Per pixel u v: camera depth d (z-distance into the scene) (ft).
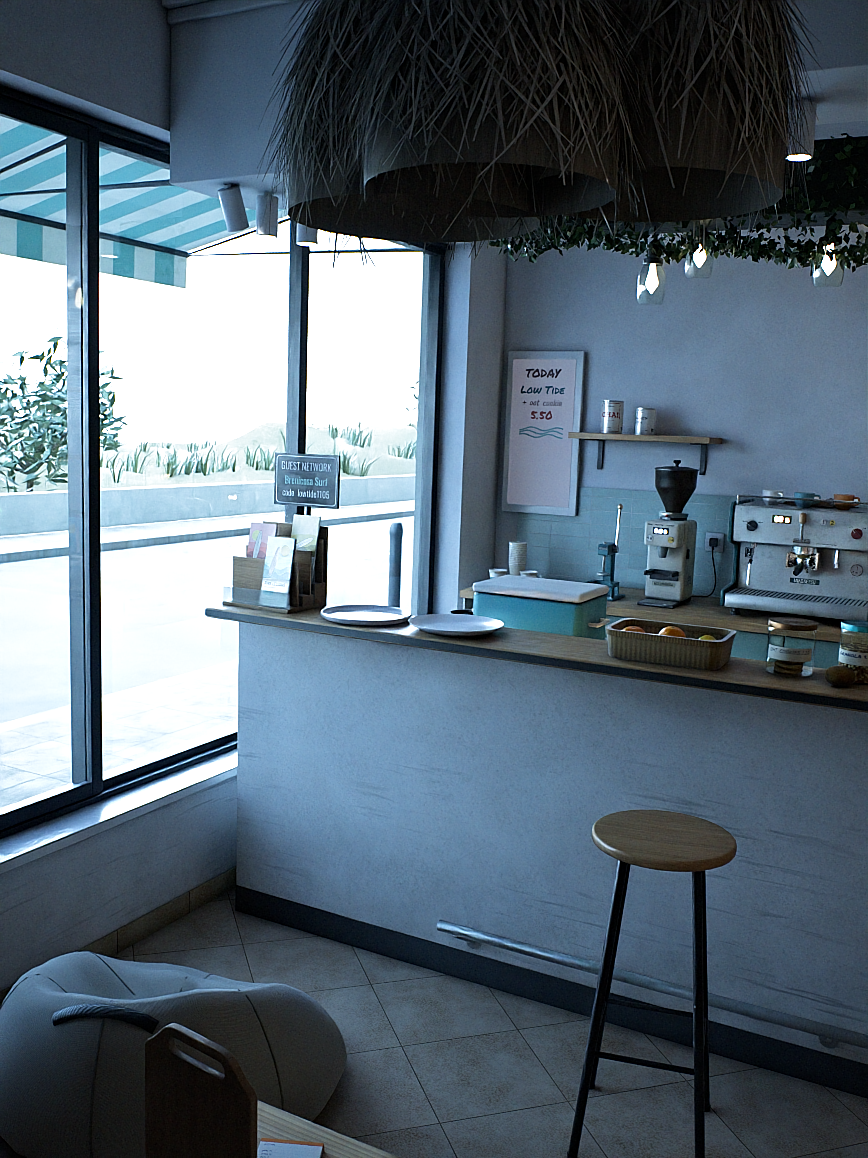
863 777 8.471
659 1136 8.164
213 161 10.005
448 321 16.269
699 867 7.371
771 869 8.897
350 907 10.994
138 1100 7.215
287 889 11.361
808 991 8.857
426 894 10.538
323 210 6.984
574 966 9.326
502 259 16.939
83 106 9.464
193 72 10.006
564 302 16.737
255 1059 7.558
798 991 8.897
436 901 10.492
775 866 8.879
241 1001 7.658
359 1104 8.434
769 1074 9.016
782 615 14.590
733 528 14.458
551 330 16.887
